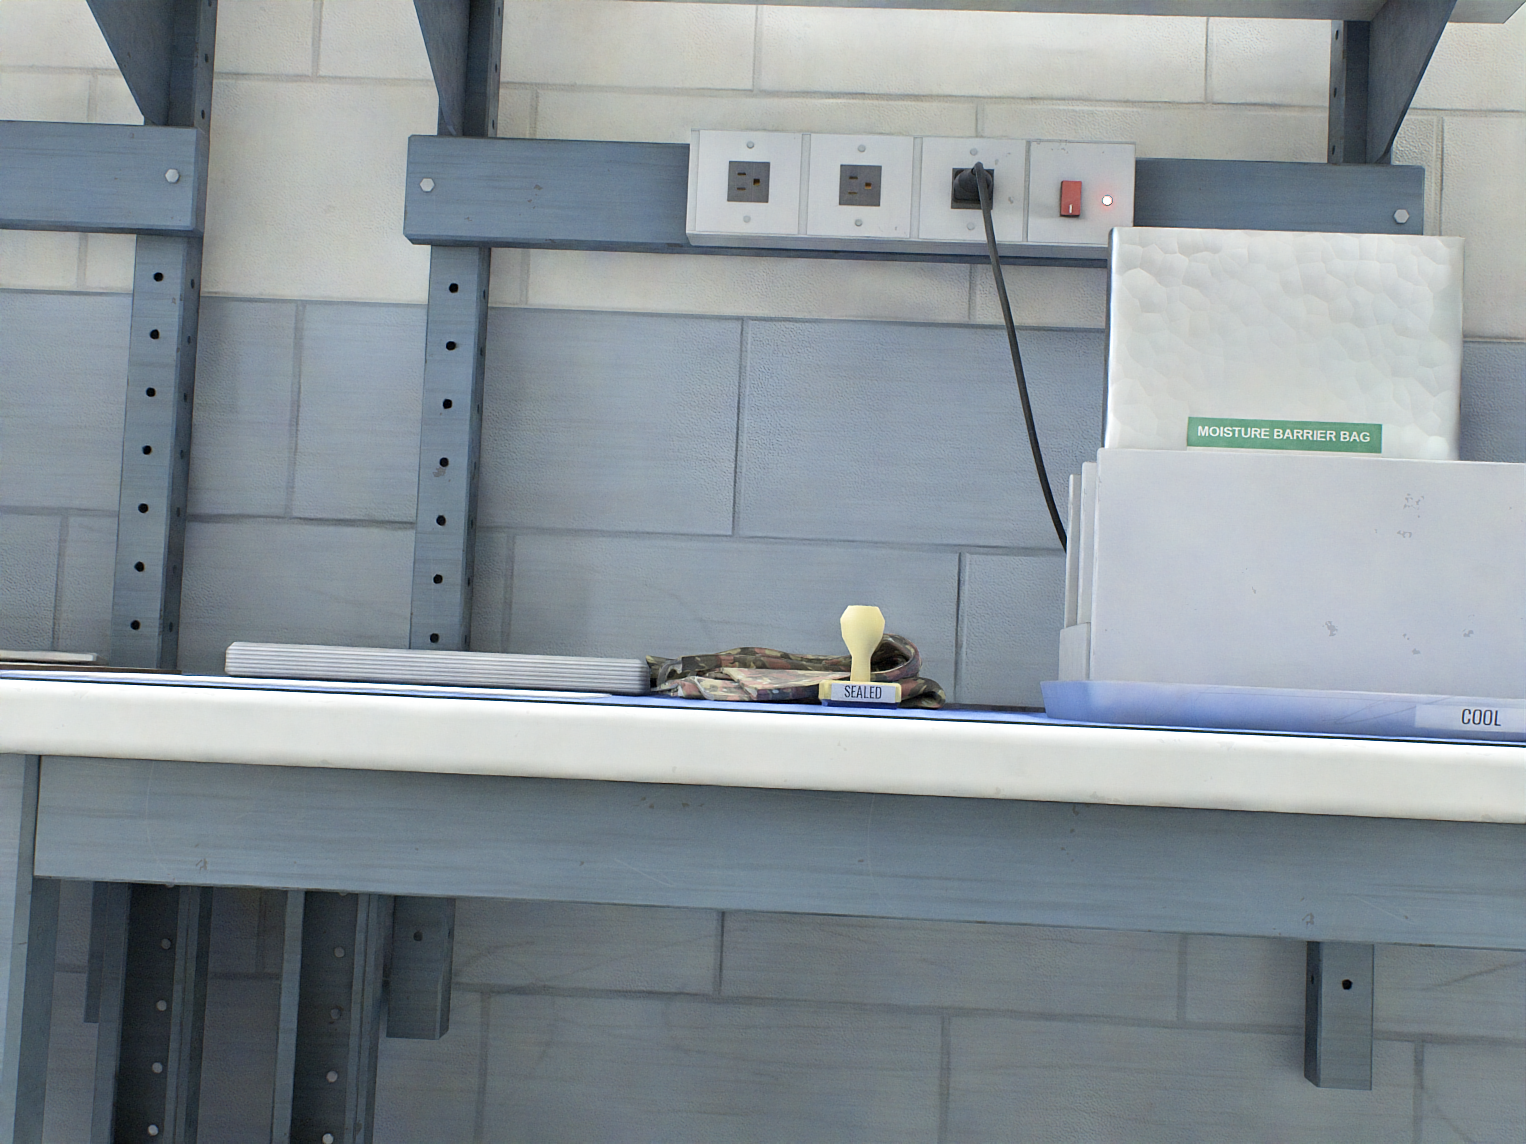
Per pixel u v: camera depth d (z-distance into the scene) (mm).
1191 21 1643
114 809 837
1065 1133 1585
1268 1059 1582
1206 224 1532
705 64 1658
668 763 791
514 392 1646
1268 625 1138
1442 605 1134
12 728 803
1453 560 1136
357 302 1657
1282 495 1142
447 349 1628
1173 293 1247
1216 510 1143
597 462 1639
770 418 1635
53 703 803
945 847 821
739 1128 1596
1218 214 1532
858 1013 1598
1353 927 812
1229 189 1533
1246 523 1142
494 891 828
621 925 1612
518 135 1661
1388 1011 1581
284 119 1671
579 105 1660
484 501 1641
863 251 1543
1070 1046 1589
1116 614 1142
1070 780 783
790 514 1629
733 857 825
